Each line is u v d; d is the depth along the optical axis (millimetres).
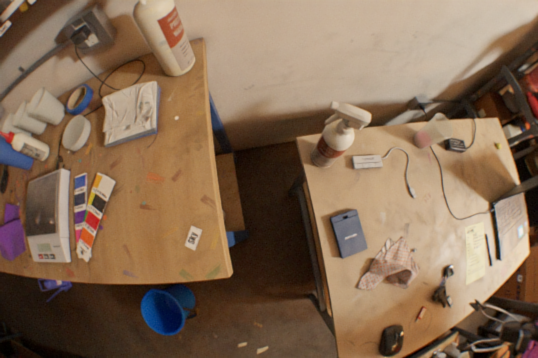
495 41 418
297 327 1078
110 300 1092
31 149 328
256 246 1203
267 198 1270
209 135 399
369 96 925
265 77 704
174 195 366
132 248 342
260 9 419
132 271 331
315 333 1065
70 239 341
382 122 1272
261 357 1026
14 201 360
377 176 538
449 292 445
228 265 344
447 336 873
